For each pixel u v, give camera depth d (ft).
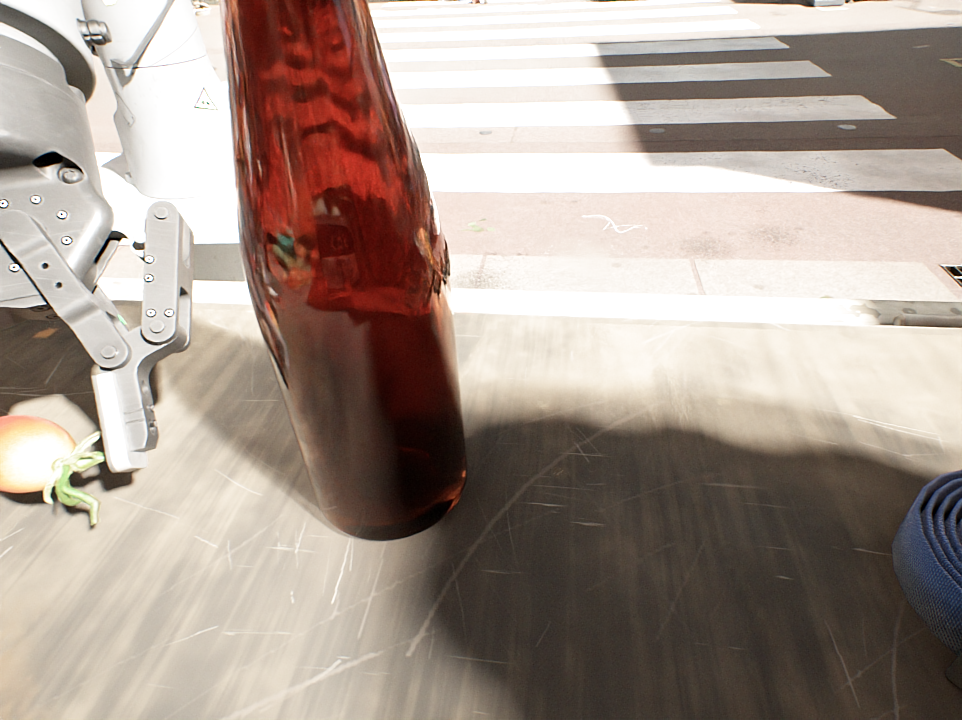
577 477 0.938
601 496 0.905
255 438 1.048
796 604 0.755
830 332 1.218
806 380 1.101
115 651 0.750
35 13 0.763
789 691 0.674
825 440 0.978
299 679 0.709
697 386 1.102
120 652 0.749
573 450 0.986
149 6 2.011
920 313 1.430
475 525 0.874
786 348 1.182
